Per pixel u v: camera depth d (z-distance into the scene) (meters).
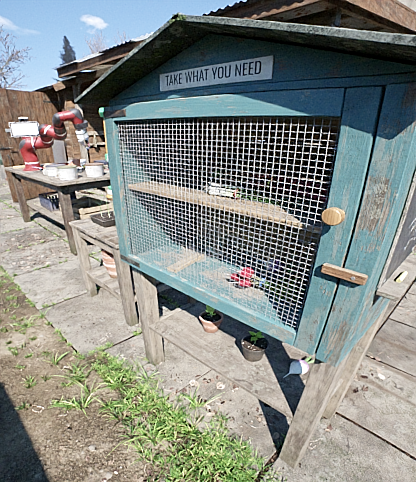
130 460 0.917
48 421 1.045
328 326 0.566
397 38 0.296
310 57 0.433
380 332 1.583
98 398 1.162
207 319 1.155
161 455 0.920
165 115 0.664
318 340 0.598
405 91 0.354
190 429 1.030
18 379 1.231
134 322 1.635
